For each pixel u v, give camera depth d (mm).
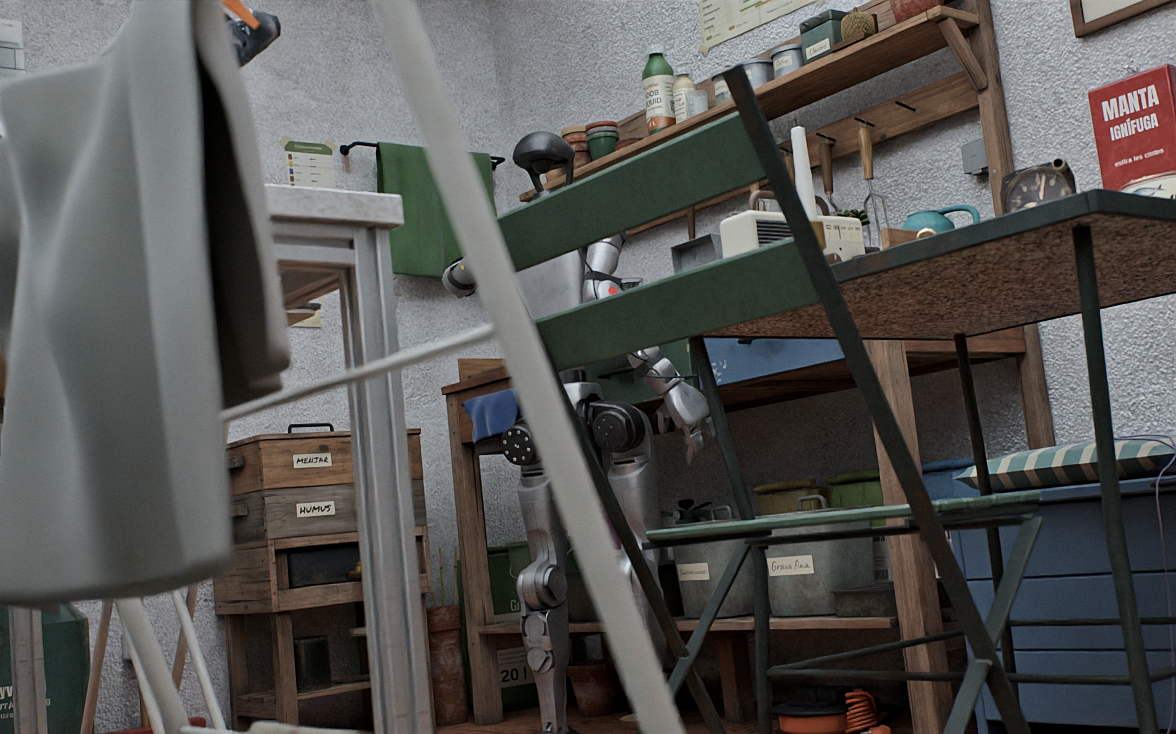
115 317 667
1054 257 1486
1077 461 2154
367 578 1196
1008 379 2816
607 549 535
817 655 3229
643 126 3682
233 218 622
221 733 907
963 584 1172
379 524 1182
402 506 1199
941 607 2507
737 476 1711
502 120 4261
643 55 3727
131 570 681
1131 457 2076
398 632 1176
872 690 3099
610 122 3632
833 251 1802
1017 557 1256
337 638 3641
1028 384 2708
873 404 1157
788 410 3302
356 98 3960
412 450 3462
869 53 2908
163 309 591
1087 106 2672
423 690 1182
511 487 4071
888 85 3061
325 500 3289
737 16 3436
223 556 552
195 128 578
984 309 1847
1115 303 1928
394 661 1169
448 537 3906
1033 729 2386
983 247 1380
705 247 3434
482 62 4271
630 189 1258
